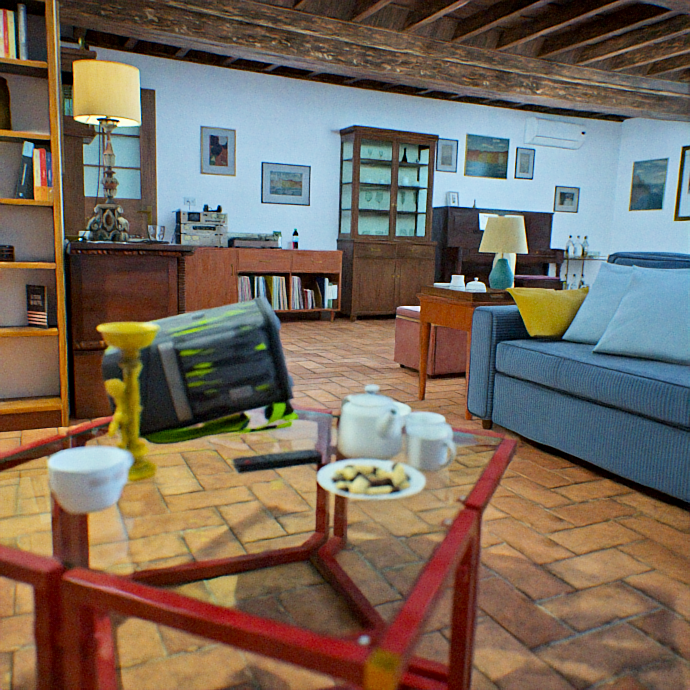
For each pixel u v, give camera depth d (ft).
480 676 4.104
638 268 8.364
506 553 5.759
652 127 26.172
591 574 5.434
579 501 6.995
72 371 9.802
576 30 16.098
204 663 4.143
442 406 10.892
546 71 17.751
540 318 8.747
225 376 4.394
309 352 15.681
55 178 8.495
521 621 4.719
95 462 3.693
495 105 24.472
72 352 9.578
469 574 3.617
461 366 13.233
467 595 3.638
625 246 27.597
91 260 9.294
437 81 16.475
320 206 22.109
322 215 22.193
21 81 8.710
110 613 4.654
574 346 8.369
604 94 18.849
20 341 9.197
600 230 27.893
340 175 22.152
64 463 3.592
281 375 4.548
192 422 4.515
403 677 3.909
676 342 7.286
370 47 15.452
